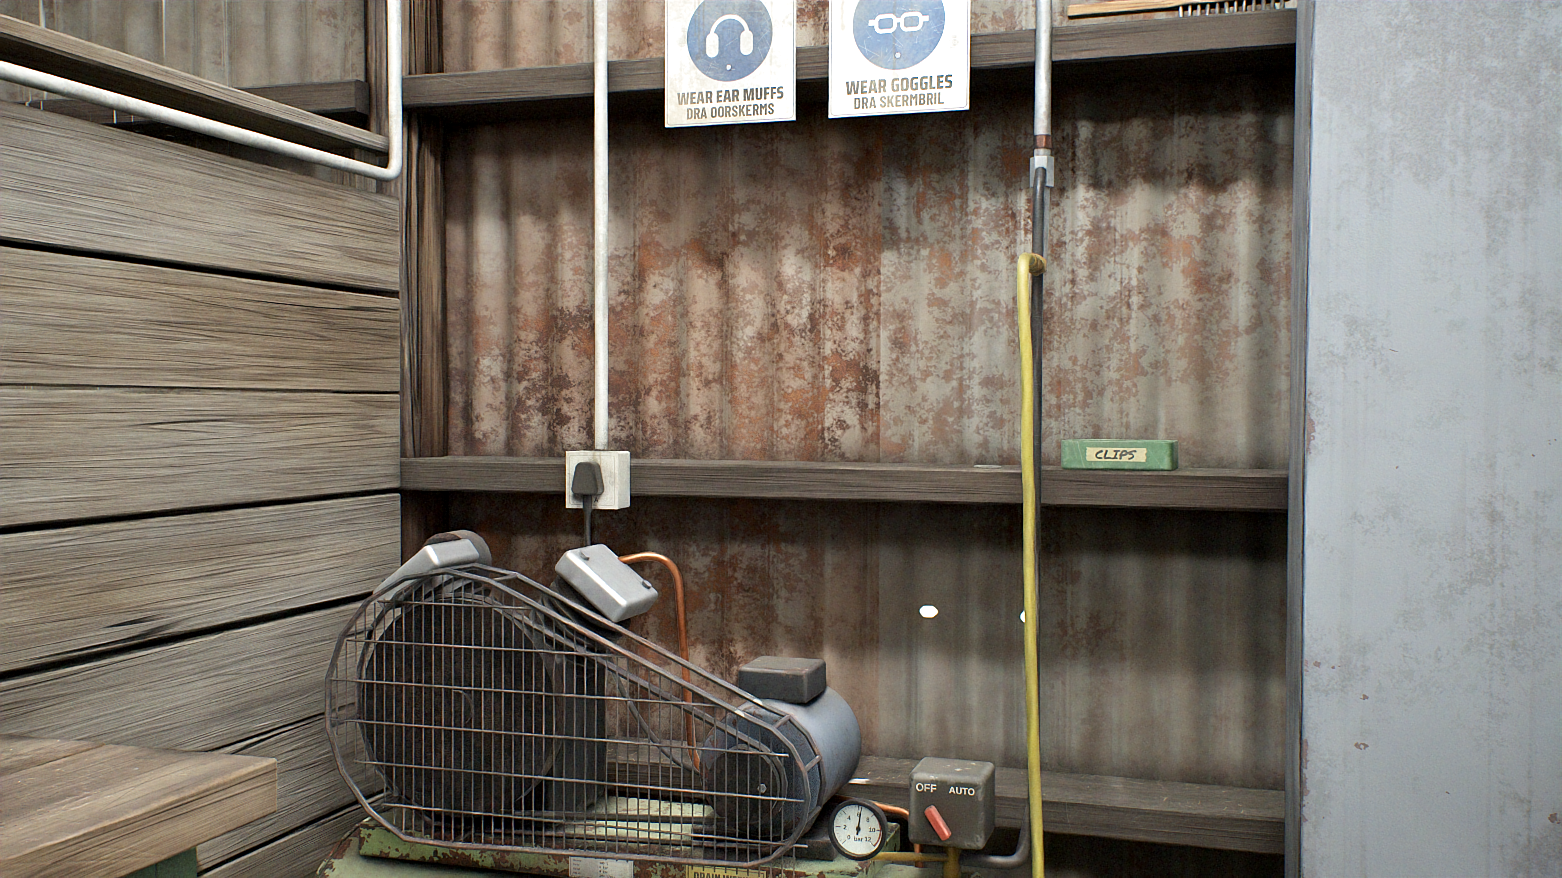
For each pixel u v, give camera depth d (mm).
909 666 2183
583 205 2338
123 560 1701
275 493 1965
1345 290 1434
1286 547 2010
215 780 967
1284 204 2004
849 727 1809
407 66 2272
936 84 1977
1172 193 2049
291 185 1990
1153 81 2050
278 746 1979
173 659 1783
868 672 2199
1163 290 2059
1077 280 2081
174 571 1782
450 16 2395
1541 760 1393
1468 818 1414
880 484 2023
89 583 1652
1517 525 1394
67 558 1621
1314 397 1446
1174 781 2063
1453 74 1400
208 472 1837
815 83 2055
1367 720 1439
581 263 2341
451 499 2416
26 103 2459
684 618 1894
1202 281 2033
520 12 2345
